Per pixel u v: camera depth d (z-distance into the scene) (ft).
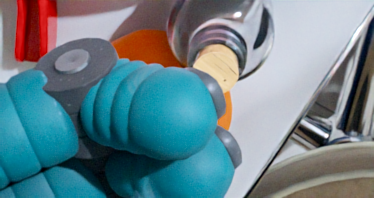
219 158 0.441
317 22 1.405
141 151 0.414
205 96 0.408
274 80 1.447
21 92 0.424
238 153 0.453
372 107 3.775
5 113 0.420
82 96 0.421
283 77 1.444
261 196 2.698
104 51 0.434
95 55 0.433
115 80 0.417
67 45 0.446
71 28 1.438
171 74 0.411
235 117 1.476
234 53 1.112
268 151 1.495
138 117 0.404
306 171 2.684
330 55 1.424
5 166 0.423
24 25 1.404
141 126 0.404
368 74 3.735
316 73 1.437
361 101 3.764
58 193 0.460
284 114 1.467
